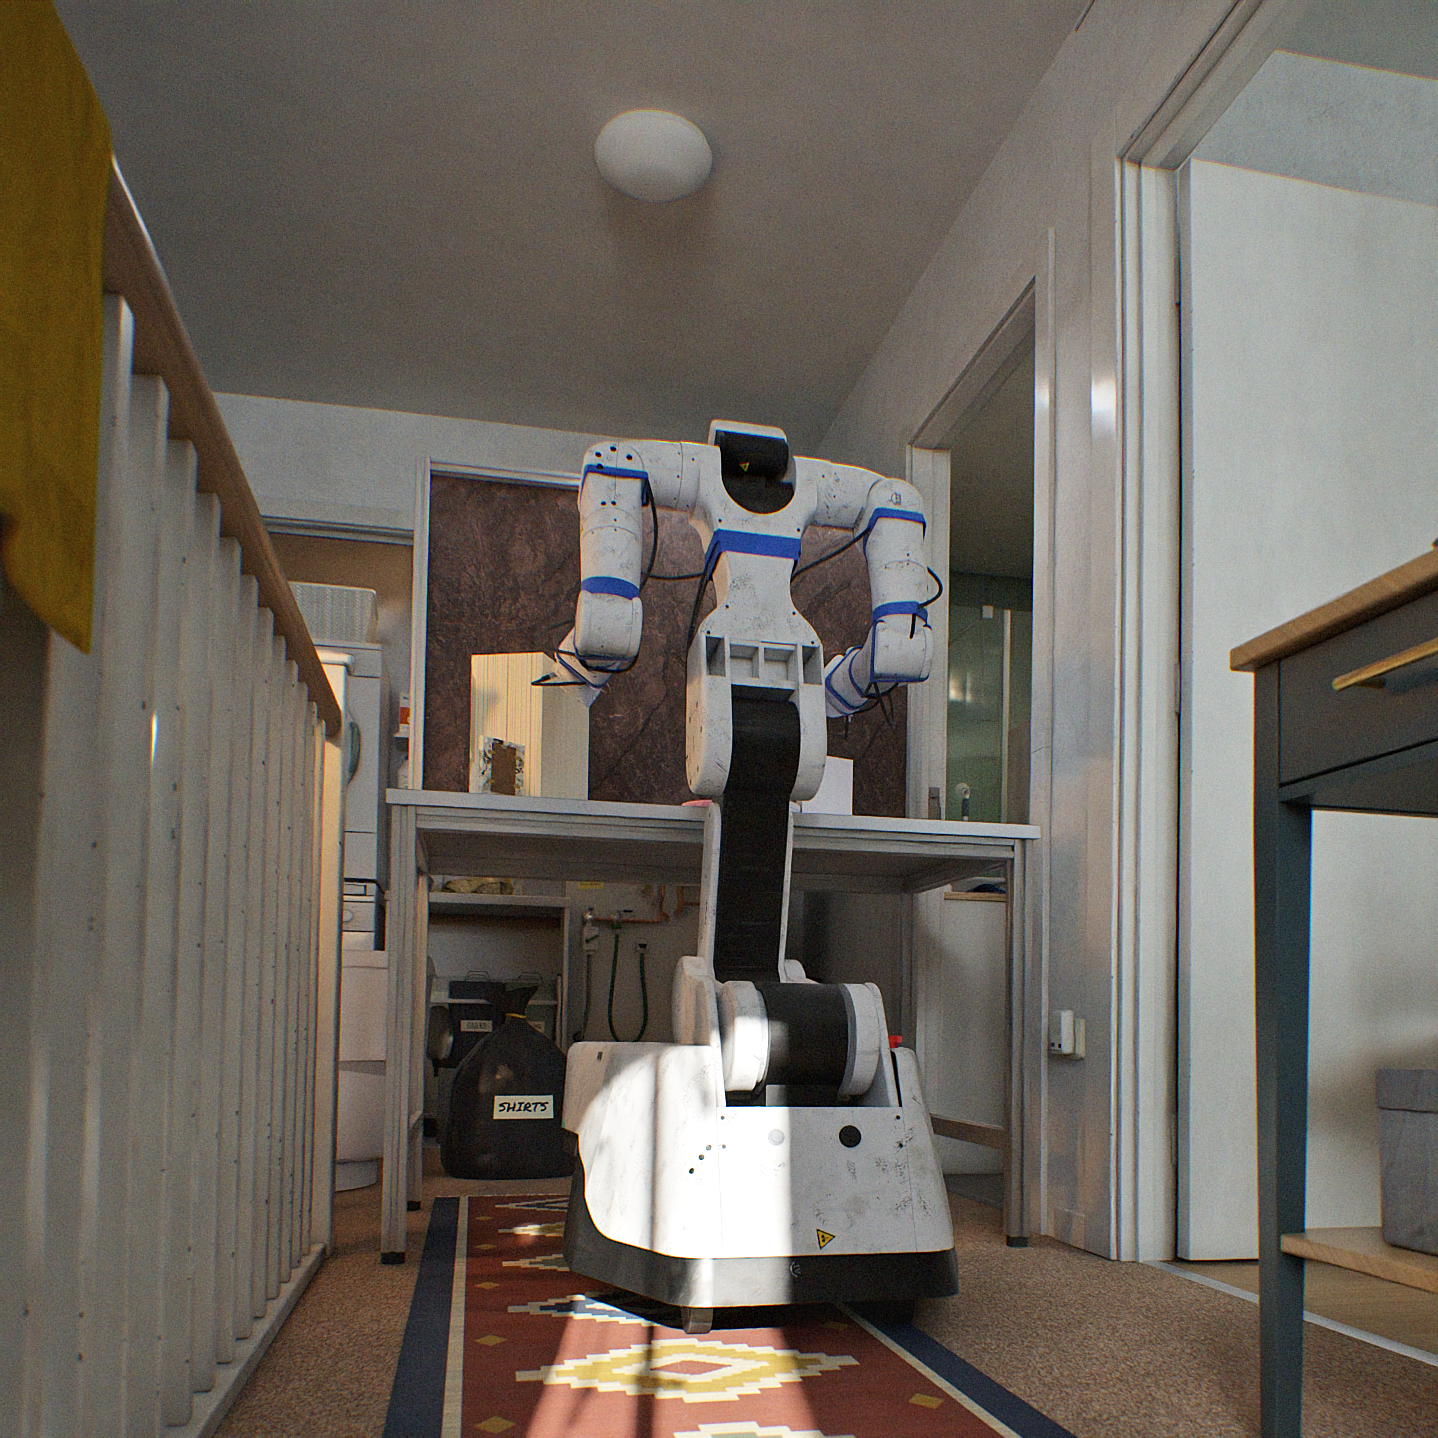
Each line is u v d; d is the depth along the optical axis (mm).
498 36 2634
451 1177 3419
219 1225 1327
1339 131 2674
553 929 5259
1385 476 2419
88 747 865
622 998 5058
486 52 2677
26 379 567
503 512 2933
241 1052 1431
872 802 3120
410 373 4042
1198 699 2312
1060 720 2586
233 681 1333
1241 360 2353
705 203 3180
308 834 1991
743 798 2005
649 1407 1348
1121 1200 2301
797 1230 1614
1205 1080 2294
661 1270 1606
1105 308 2403
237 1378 1371
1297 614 2364
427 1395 1381
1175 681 2351
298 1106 1977
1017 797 4459
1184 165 2360
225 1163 1414
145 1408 1072
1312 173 2656
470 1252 2258
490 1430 1265
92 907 864
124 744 977
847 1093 1760
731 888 2028
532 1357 1546
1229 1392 1460
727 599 2006
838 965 4116
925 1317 1816
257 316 3707
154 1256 1078
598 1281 2012
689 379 4063
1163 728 2346
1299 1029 1239
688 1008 2000
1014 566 5640
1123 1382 1496
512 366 3995
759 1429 1279
